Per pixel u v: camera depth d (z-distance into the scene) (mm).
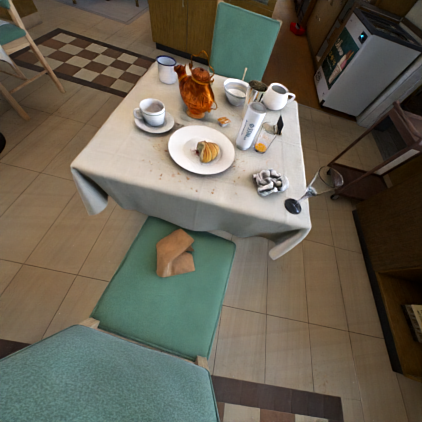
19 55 1791
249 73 1259
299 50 3557
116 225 1175
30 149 1315
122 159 546
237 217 586
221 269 706
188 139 635
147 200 598
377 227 1335
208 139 657
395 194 1268
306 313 1150
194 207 572
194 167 569
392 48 1874
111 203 1240
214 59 1210
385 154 2299
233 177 602
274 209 571
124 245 1125
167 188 528
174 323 588
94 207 653
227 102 814
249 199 571
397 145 2480
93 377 310
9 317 861
